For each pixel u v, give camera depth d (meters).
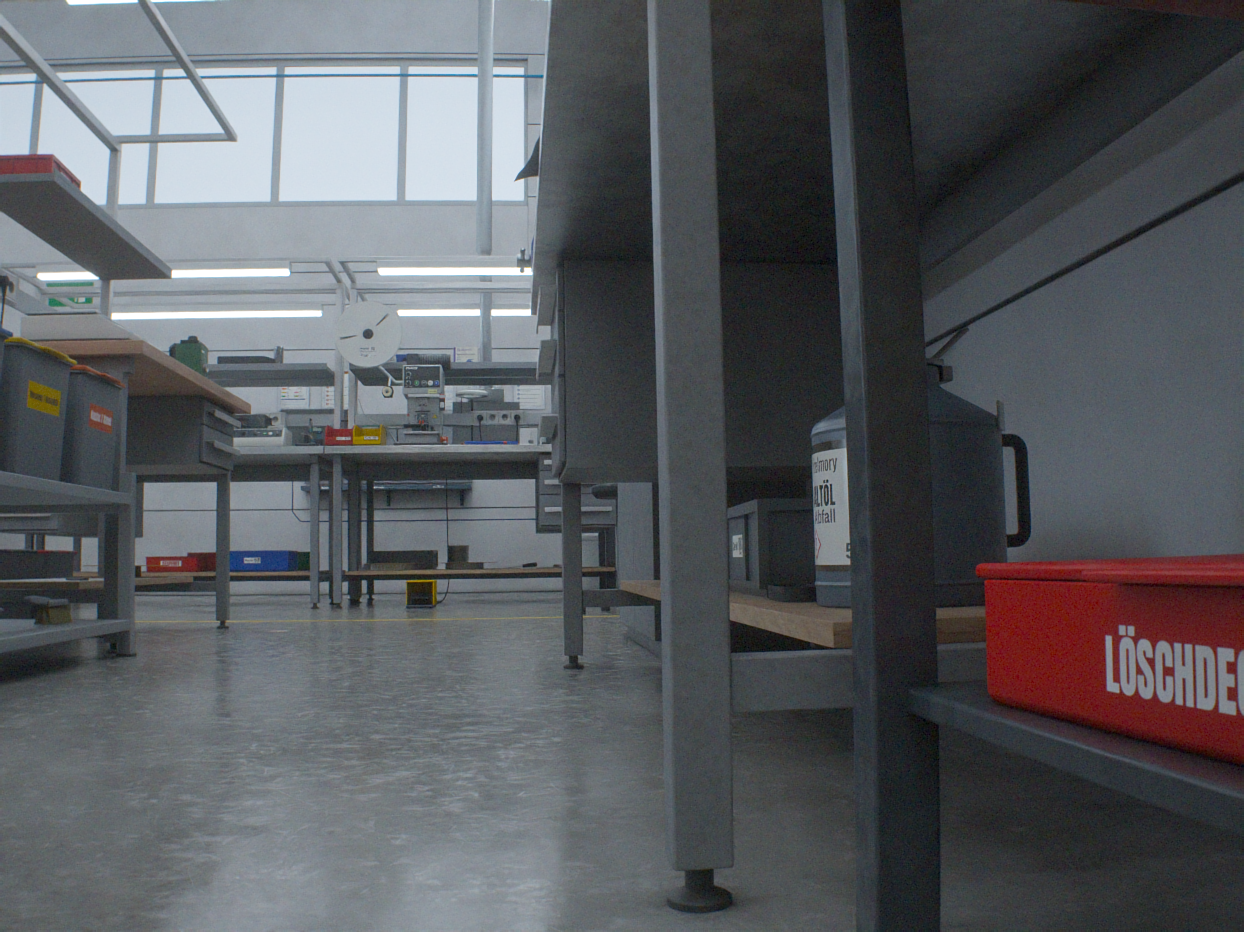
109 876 0.820
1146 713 0.395
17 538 8.114
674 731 0.756
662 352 0.785
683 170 0.796
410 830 0.992
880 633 0.607
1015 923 0.690
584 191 1.743
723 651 0.765
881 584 0.609
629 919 0.734
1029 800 1.041
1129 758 0.375
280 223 8.558
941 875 0.809
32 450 2.315
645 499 2.782
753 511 1.345
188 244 8.467
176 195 8.544
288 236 8.554
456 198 8.771
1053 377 1.607
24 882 0.793
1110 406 1.443
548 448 5.980
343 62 8.767
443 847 0.932
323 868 0.862
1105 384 1.456
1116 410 1.428
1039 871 0.803
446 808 1.084
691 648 0.763
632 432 2.126
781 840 0.936
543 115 1.435
